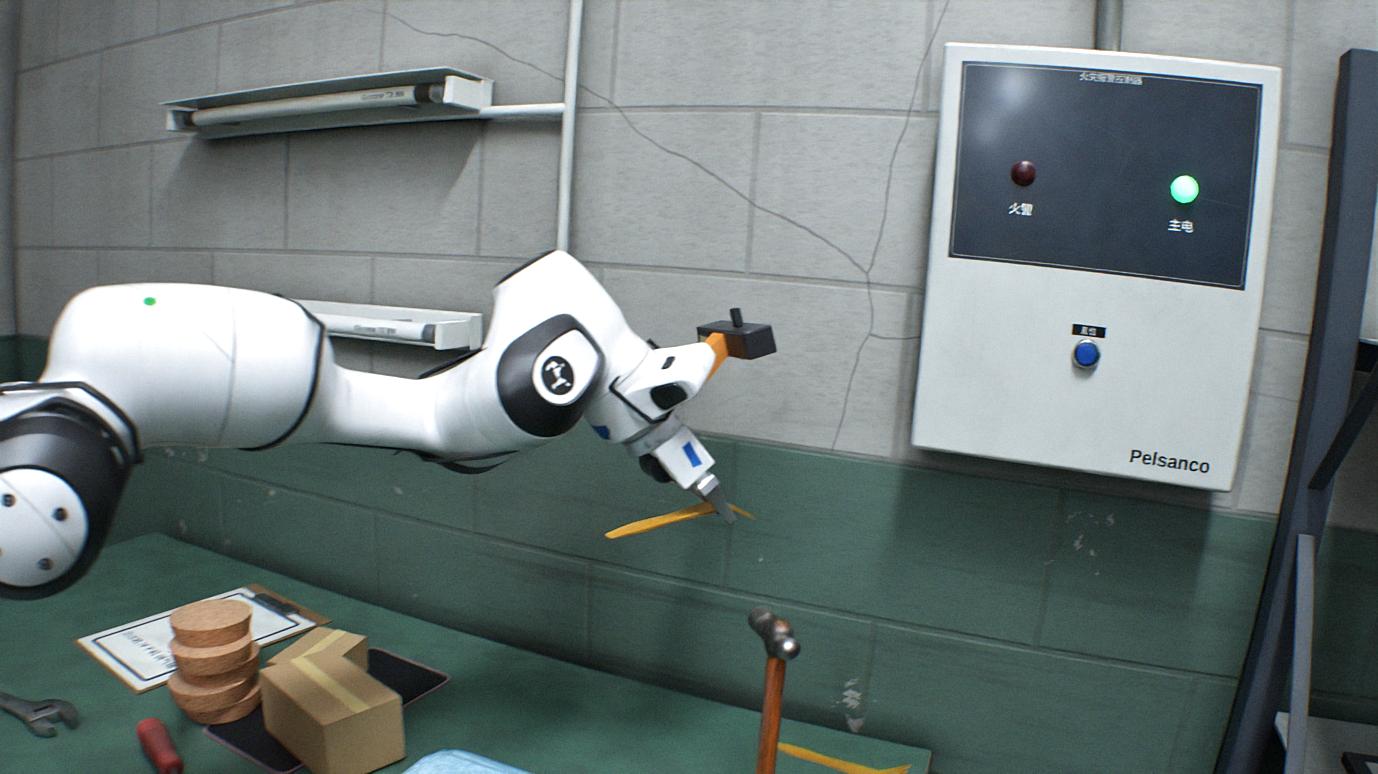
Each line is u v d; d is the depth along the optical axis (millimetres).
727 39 1002
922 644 1042
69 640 1086
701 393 1094
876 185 970
